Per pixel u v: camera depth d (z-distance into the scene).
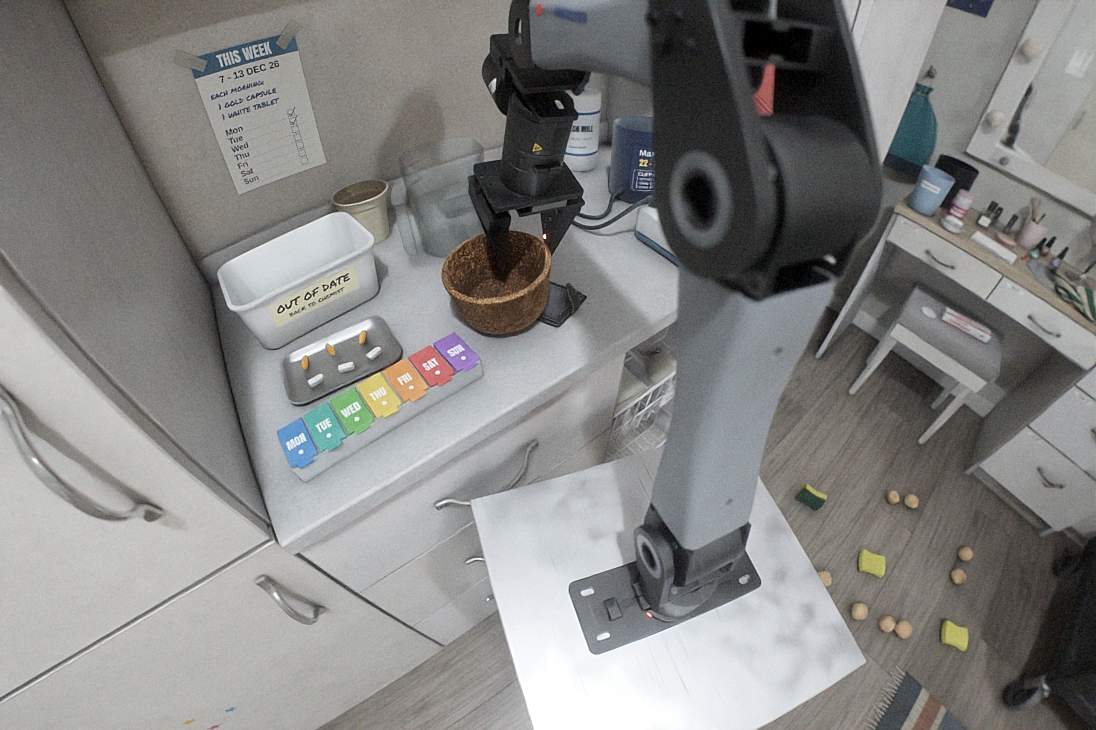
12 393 0.149
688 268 0.175
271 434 0.426
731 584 0.393
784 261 0.154
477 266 0.536
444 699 0.943
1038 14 0.739
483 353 0.503
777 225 0.138
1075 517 0.963
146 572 0.270
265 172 0.578
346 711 0.905
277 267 0.557
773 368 0.203
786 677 0.336
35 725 0.256
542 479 0.653
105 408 0.191
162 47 0.382
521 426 0.512
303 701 0.646
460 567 0.676
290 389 0.456
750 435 0.241
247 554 0.343
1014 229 1.117
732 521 0.278
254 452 0.411
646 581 0.336
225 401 0.426
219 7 0.395
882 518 1.227
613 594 0.393
